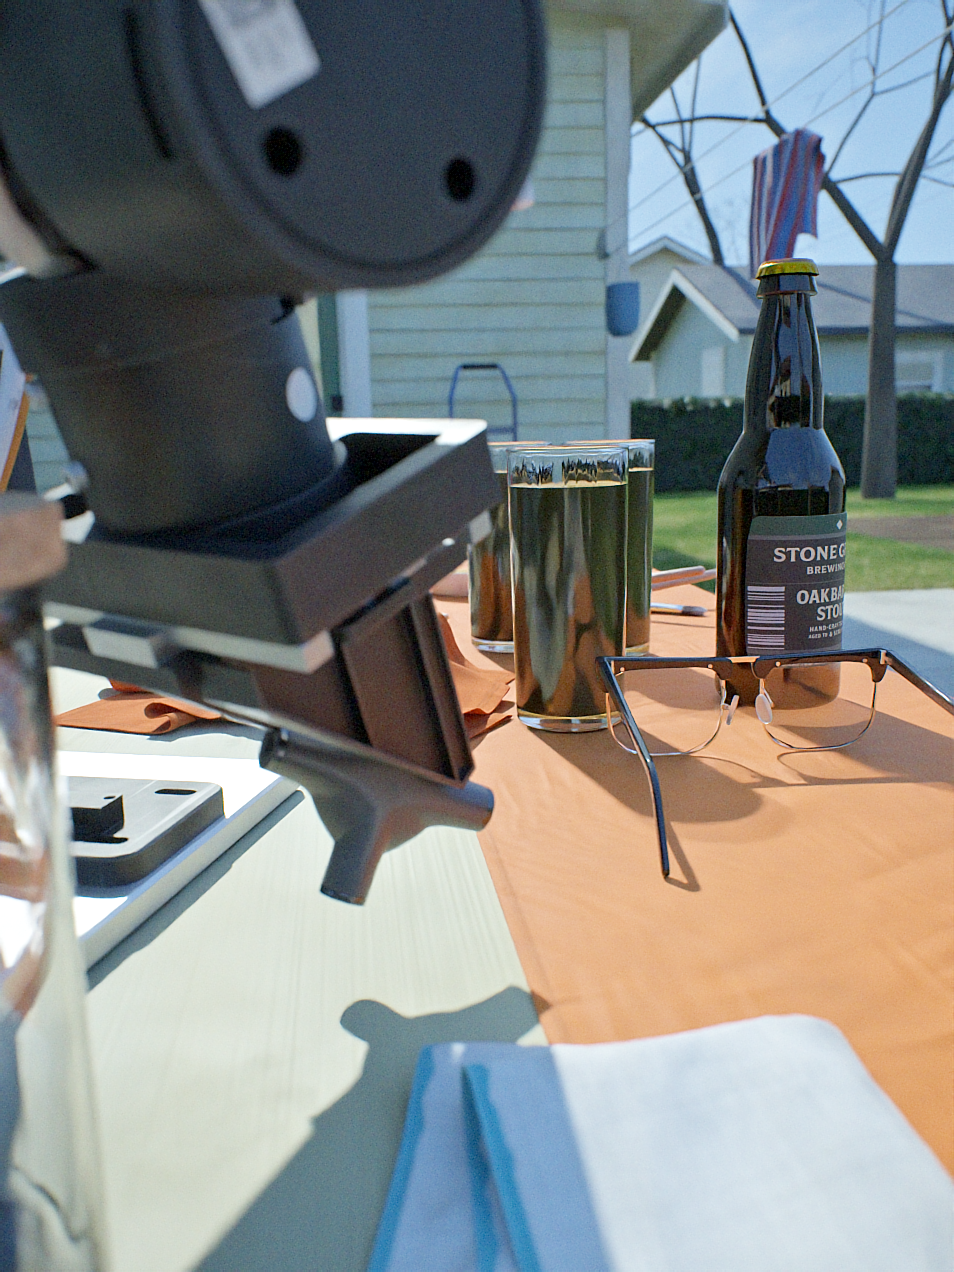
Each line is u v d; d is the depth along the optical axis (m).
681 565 6.964
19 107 0.157
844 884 0.355
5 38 0.155
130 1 0.126
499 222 0.158
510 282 5.241
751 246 3.254
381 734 0.278
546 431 5.393
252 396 0.215
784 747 0.498
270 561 0.197
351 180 0.141
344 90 0.138
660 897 0.349
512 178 0.157
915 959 0.305
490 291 5.233
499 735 0.538
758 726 0.542
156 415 0.209
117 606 0.234
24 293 0.199
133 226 0.155
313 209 0.139
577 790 0.454
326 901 0.355
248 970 0.311
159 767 0.463
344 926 0.337
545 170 5.158
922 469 14.562
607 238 5.241
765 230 3.133
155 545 0.217
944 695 0.435
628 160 5.186
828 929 0.324
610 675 0.462
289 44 0.131
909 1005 0.281
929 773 0.464
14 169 0.189
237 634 0.213
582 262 5.262
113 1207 0.216
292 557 0.199
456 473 0.235
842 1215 0.188
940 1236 0.179
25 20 0.149
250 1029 0.280
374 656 0.272
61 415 0.218
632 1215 0.198
